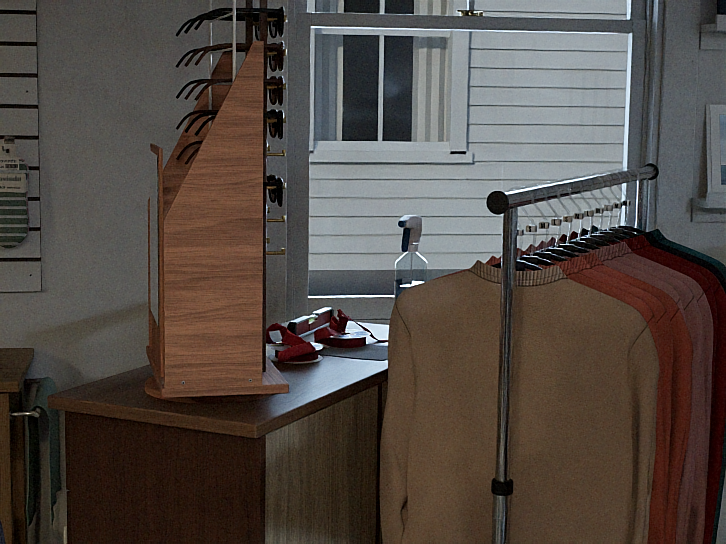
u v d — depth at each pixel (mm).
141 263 3422
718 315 2693
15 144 3286
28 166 3342
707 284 2641
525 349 2282
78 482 2317
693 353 2504
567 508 2276
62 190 3366
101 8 3319
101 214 3389
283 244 3453
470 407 2342
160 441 2229
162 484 2238
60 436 3451
